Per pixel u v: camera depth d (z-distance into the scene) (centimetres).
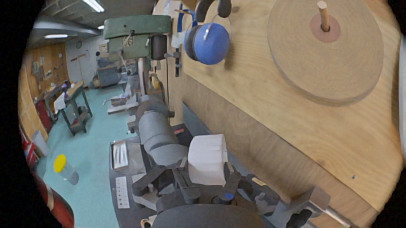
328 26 6.7
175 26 63.2
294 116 17.8
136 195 5.9
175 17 61.4
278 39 12.8
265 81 21.7
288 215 15.6
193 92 56.4
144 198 6.0
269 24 13.3
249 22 20.7
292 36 11.1
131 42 56.3
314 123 14.6
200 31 20.0
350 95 6.4
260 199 7.9
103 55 288.2
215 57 22.5
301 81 11.3
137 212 22.9
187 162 15.3
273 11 12.2
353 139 8.2
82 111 143.9
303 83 11.1
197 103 55.1
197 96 53.5
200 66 41.6
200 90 49.8
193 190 7.4
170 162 22.8
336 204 8.3
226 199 6.7
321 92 9.4
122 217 17.8
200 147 16.5
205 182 13.9
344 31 5.4
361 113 7.2
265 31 18.5
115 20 40.0
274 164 25.0
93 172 76.1
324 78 8.9
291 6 9.8
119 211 19.5
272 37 13.4
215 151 15.6
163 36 68.1
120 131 160.6
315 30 8.4
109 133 148.1
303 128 16.5
